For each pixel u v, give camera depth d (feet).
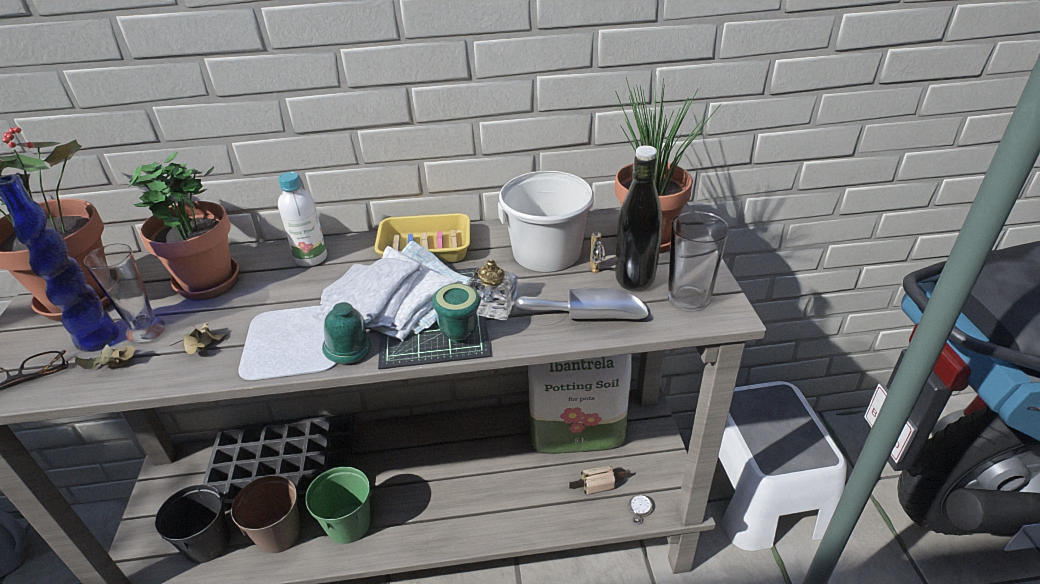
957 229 5.128
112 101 3.733
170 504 4.575
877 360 5.969
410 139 4.099
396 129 4.051
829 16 3.969
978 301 3.799
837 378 6.044
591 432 5.085
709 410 3.948
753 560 5.192
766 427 5.288
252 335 3.628
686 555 4.962
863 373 6.064
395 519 4.819
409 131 4.067
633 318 3.583
